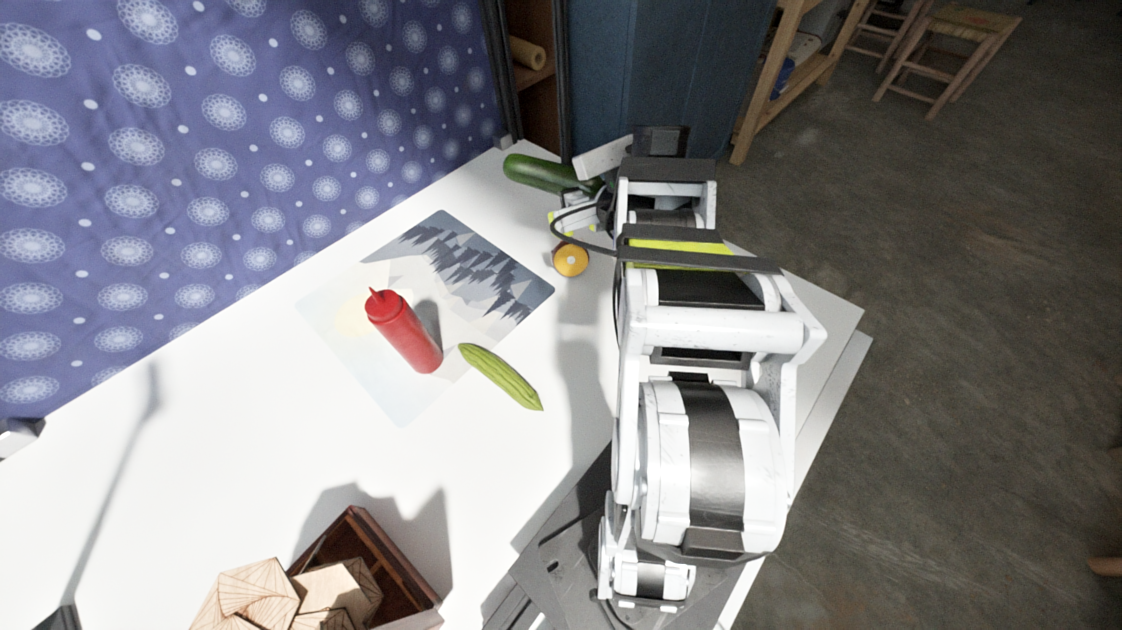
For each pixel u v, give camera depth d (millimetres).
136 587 475
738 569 425
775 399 171
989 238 1681
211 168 597
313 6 584
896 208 1812
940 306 1487
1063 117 2191
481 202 876
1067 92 2342
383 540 466
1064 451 1171
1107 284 1519
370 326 686
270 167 654
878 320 1460
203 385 631
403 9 677
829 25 2509
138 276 601
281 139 645
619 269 196
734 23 1295
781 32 1549
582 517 460
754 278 183
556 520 459
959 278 1562
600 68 1063
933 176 1937
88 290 567
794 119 2287
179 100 532
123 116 502
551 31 1021
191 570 482
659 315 156
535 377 618
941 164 1990
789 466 164
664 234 264
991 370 1329
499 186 908
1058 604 966
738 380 603
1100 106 2240
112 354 630
